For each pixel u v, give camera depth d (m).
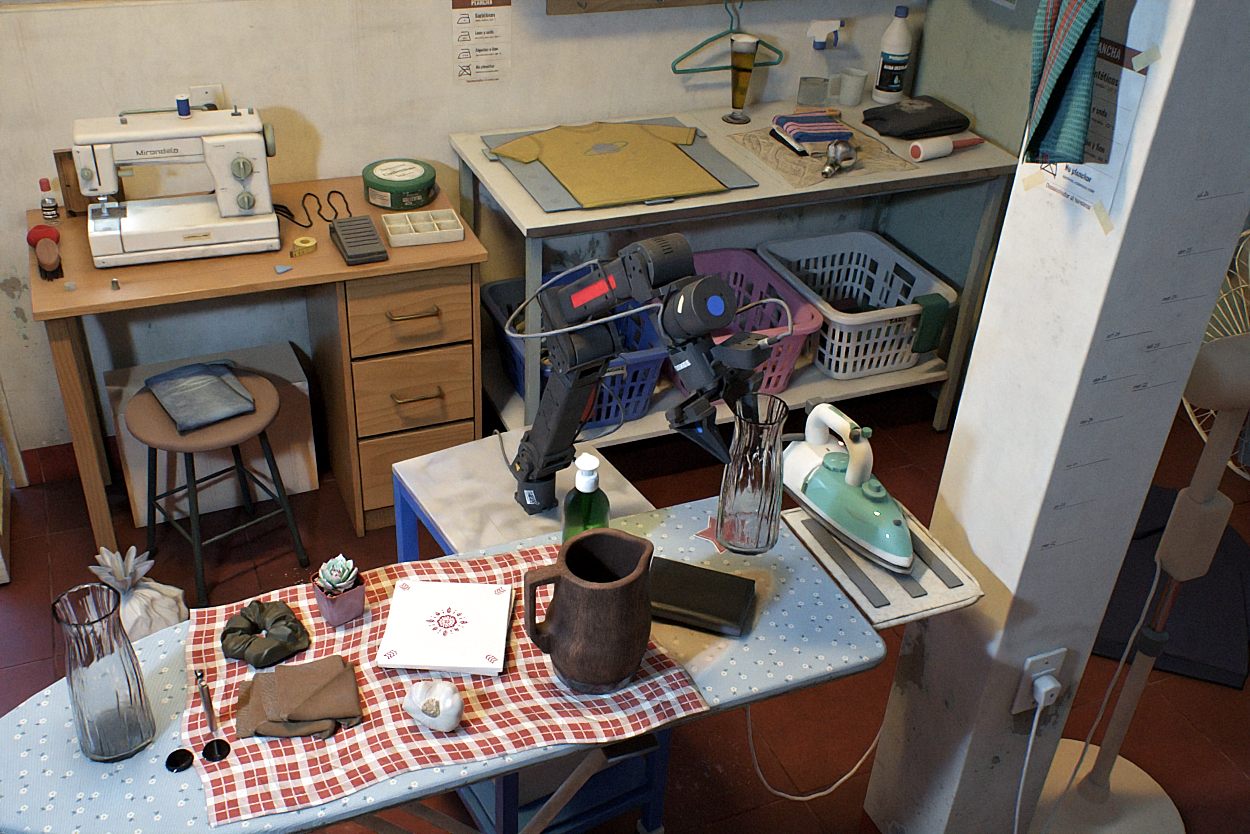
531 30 3.064
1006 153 3.169
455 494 1.980
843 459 1.823
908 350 3.444
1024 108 3.178
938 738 2.024
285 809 1.333
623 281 1.517
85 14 2.662
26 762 1.375
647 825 2.253
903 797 2.161
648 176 2.903
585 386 1.737
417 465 2.043
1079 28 1.362
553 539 1.741
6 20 2.611
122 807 1.330
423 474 2.022
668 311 1.441
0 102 2.690
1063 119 1.436
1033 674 1.893
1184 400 2.043
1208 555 2.048
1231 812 2.479
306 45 2.874
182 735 1.414
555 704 1.478
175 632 1.555
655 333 3.182
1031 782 2.087
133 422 2.655
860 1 3.383
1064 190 1.535
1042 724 1.999
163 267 2.615
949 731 1.990
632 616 1.435
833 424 1.793
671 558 1.718
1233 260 3.843
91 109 2.768
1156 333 1.584
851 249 3.727
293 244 2.737
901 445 3.531
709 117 3.306
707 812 2.417
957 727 1.967
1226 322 1.974
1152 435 1.697
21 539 3.016
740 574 1.696
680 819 2.400
